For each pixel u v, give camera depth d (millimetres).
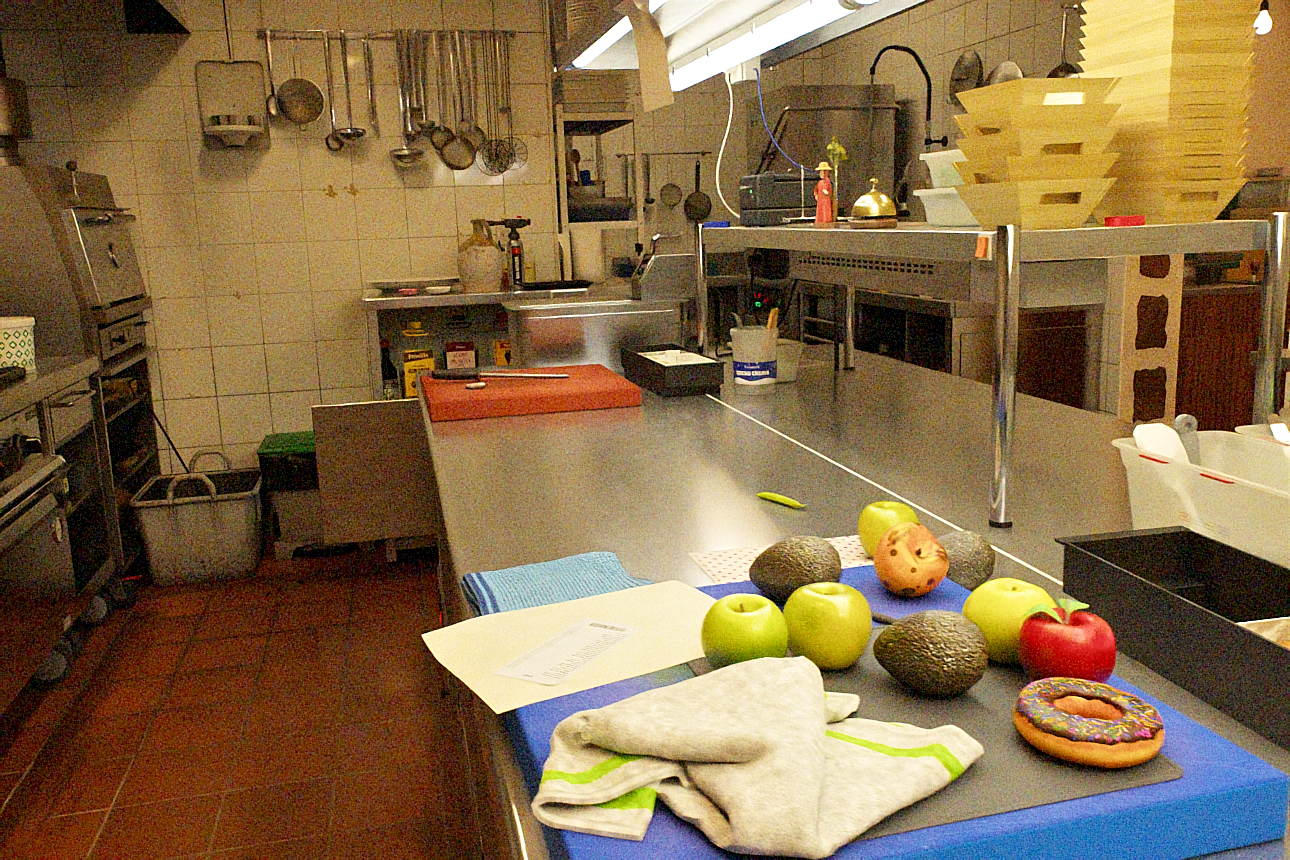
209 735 2836
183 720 2928
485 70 4506
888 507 1439
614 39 2437
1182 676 1031
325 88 4379
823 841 698
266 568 4201
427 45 4438
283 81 4340
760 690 823
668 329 3242
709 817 724
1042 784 774
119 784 2604
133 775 2644
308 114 4382
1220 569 1187
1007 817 737
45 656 2954
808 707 809
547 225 4674
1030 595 958
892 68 6192
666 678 974
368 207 4496
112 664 3326
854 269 2345
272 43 4307
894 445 2114
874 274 2250
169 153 4293
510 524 1663
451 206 4570
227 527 4026
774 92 5995
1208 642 993
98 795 2558
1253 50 6640
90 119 4210
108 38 4176
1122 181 1647
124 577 3825
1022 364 4466
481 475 1989
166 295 4380
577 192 4771
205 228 4369
